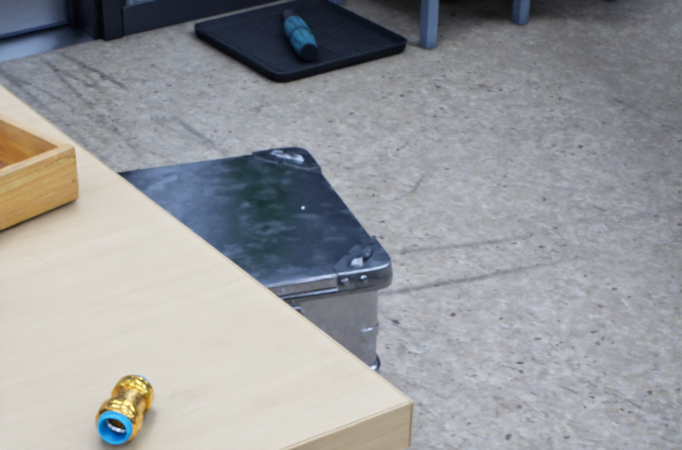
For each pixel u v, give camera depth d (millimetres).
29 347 1116
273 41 3718
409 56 3631
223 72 3573
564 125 3277
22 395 1063
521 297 2669
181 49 3703
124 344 1117
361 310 2091
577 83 3470
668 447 2287
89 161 1382
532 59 3598
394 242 2850
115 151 3218
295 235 2135
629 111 3332
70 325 1141
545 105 3369
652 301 2648
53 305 1167
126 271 1209
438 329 2586
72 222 1282
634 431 2324
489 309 2638
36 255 1235
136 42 3750
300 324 1135
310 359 1094
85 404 1052
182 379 1076
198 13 3866
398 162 3141
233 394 1058
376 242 2107
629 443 2298
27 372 1088
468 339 2557
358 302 2082
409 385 2444
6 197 1254
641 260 2771
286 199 2230
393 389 1059
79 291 1184
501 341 2549
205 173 2310
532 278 2725
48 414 1043
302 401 1049
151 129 3309
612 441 2303
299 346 1109
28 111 1481
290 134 3270
